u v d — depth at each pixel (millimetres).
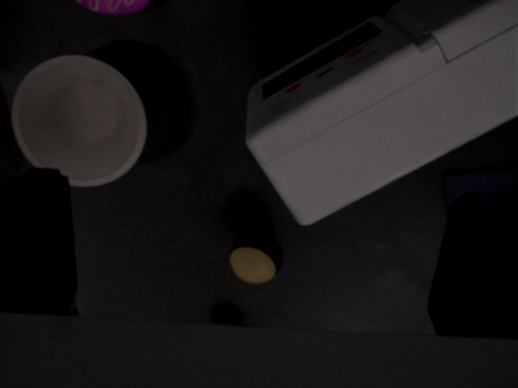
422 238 649
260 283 615
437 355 54
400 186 621
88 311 694
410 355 53
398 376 51
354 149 423
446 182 616
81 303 689
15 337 52
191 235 648
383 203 630
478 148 602
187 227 644
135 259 662
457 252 116
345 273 669
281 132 418
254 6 542
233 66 567
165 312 693
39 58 562
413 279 672
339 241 651
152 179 619
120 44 557
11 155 1528
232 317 685
